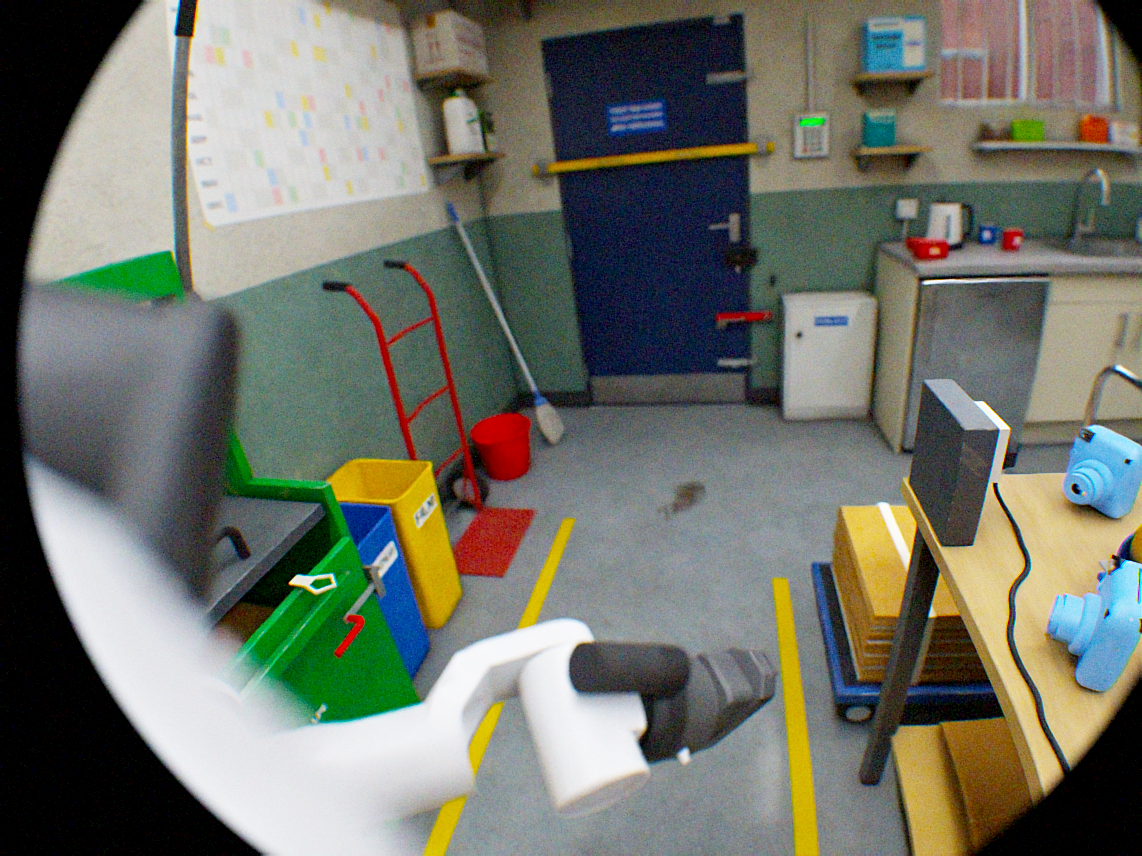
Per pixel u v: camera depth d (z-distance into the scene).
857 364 2.666
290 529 0.932
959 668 1.150
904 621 0.913
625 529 2.125
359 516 1.501
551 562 1.983
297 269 1.566
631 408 3.171
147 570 0.096
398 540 1.558
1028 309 2.042
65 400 0.104
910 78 2.200
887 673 0.998
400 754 0.293
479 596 1.848
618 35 2.445
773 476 2.368
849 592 1.342
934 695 1.152
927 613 0.891
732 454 2.576
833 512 2.088
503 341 3.116
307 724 0.874
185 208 0.873
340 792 0.055
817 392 2.761
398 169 2.100
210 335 0.132
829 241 2.650
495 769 1.251
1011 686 0.487
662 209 2.731
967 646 1.118
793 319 2.635
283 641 0.843
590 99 2.582
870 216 2.568
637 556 1.970
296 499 1.034
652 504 2.263
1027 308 2.041
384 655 1.123
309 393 1.610
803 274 2.736
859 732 1.243
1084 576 0.600
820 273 2.719
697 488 2.340
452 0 2.492
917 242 2.185
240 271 1.354
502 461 2.496
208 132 1.230
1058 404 2.203
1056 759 0.396
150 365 0.117
